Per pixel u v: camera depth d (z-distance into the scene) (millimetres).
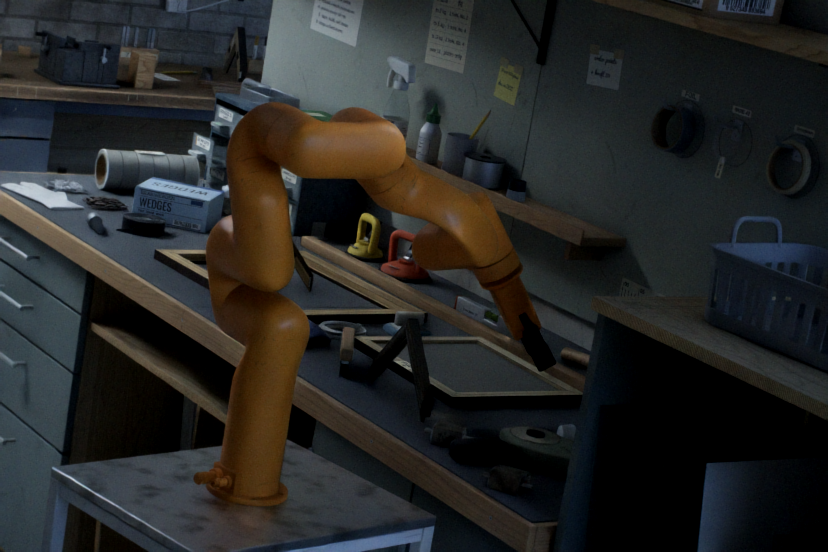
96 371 4388
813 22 3627
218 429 4363
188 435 4498
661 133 3888
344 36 4838
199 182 5102
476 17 4412
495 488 3170
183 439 4516
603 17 4066
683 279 3870
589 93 4100
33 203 4570
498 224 3259
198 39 7314
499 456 3272
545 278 4211
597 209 4077
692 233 3850
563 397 3692
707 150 3819
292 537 3016
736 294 2872
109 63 6495
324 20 4910
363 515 3157
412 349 3488
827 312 2745
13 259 4617
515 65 4297
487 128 4377
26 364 4556
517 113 4291
